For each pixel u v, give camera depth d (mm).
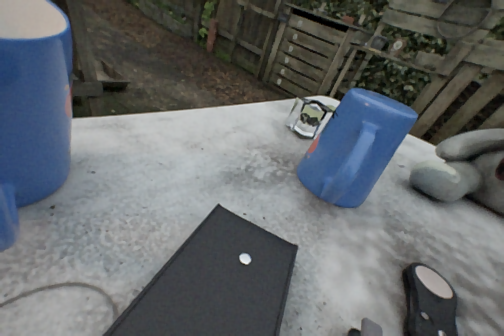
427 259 235
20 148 129
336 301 169
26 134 126
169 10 4647
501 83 1693
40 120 127
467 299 210
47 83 120
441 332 161
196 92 2410
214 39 3916
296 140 374
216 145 289
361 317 165
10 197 135
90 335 118
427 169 325
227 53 3987
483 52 1757
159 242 164
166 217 182
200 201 206
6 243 99
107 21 3462
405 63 2393
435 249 252
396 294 190
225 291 131
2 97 108
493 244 292
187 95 2276
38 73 113
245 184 244
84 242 151
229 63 3840
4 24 148
